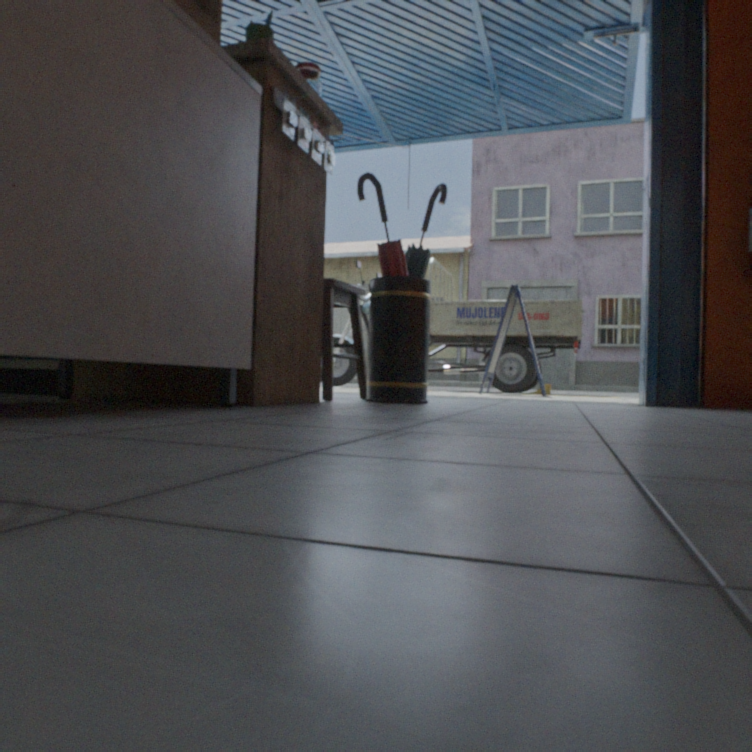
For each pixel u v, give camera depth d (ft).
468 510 1.212
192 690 0.479
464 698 0.482
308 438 2.579
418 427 3.406
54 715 0.432
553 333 17.458
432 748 0.412
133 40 3.511
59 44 2.989
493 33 10.868
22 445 1.997
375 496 1.330
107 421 3.111
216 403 5.283
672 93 9.190
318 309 6.473
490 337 18.639
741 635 0.615
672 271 9.174
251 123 4.889
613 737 0.429
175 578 0.747
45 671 0.497
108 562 0.798
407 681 0.507
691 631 0.625
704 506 1.312
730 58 9.169
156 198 3.781
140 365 5.530
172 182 3.931
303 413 4.421
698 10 9.749
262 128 5.181
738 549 0.957
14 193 2.782
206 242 4.335
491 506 1.258
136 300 3.637
